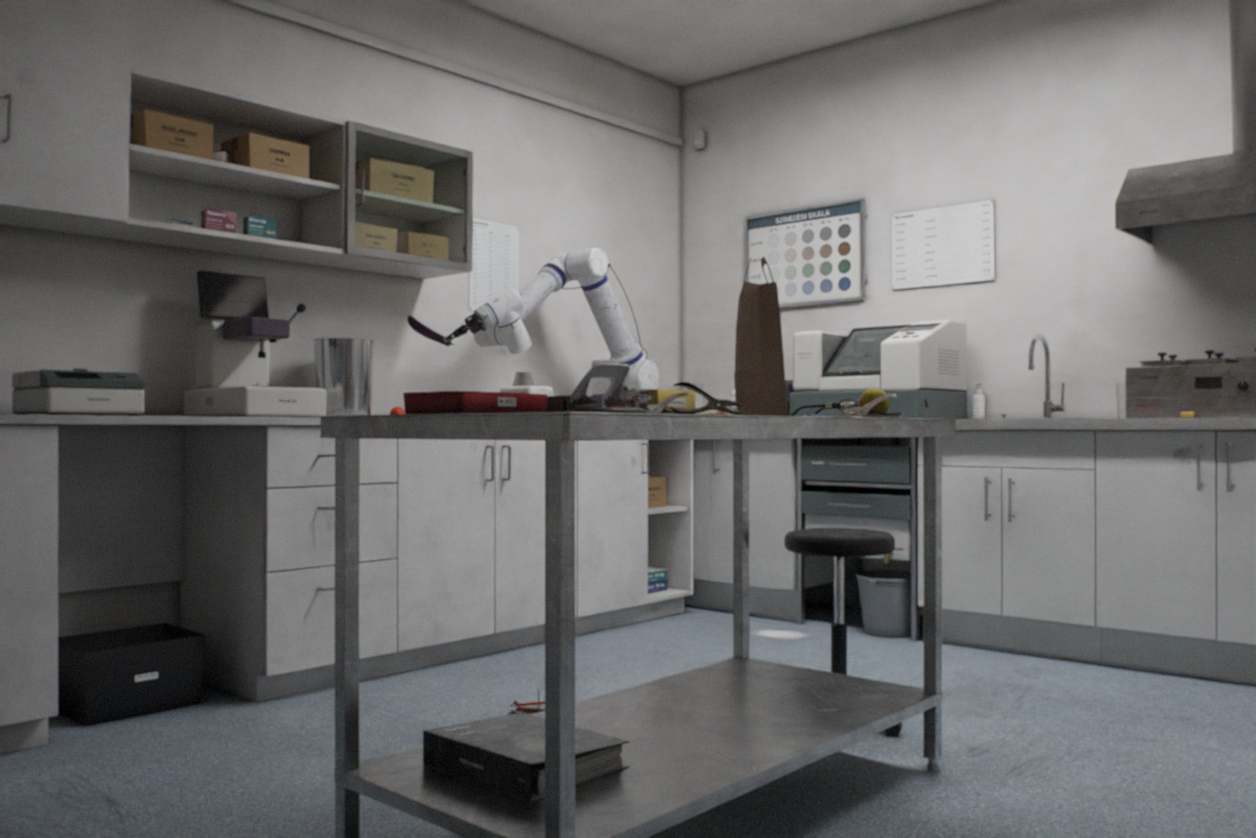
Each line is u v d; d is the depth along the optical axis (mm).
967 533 4074
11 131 2960
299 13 4004
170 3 3645
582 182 5221
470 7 4683
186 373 3683
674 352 5757
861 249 5033
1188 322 4081
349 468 2031
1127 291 4236
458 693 3406
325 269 4113
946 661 3867
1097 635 3801
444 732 2054
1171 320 4123
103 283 3469
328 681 3484
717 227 5645
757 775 2016
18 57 2974
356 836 2031
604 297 4703
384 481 3583
